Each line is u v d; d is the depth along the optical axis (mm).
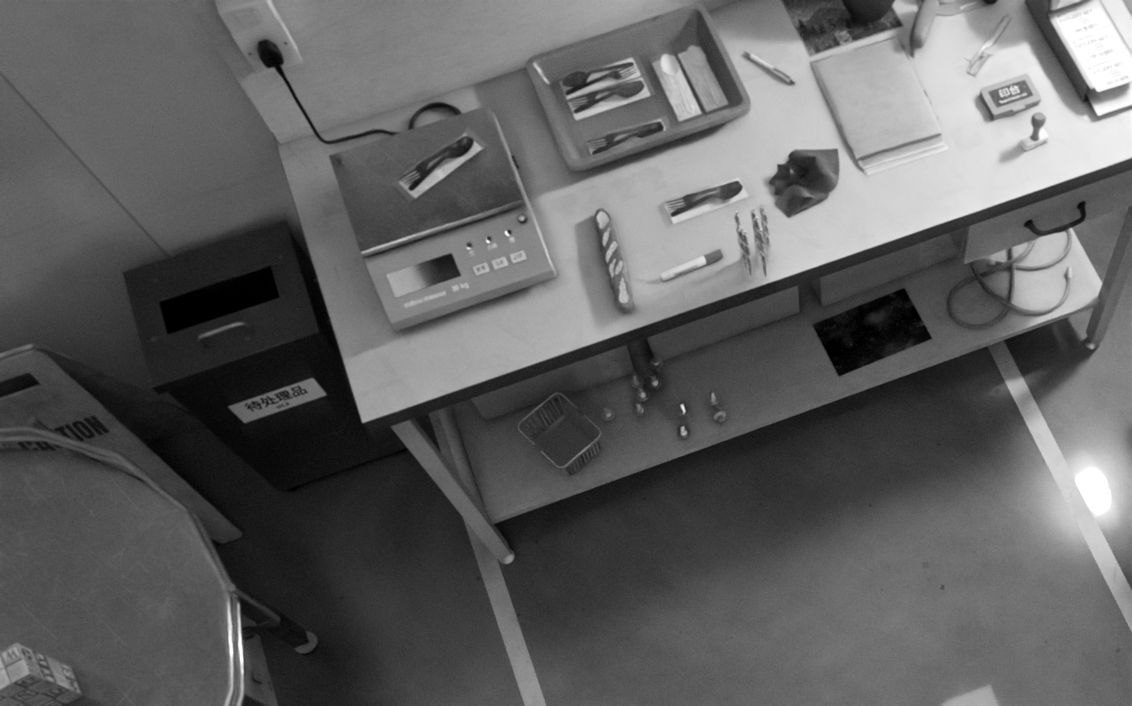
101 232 2256
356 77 2076
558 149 2141
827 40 2220
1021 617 2662
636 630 2649
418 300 1979
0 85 1922
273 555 2704
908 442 2799
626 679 2614
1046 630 2652
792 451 2790
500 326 2025
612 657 2629
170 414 2650
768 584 2685
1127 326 2900
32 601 1834
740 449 2792
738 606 2668
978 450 2793
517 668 2620
